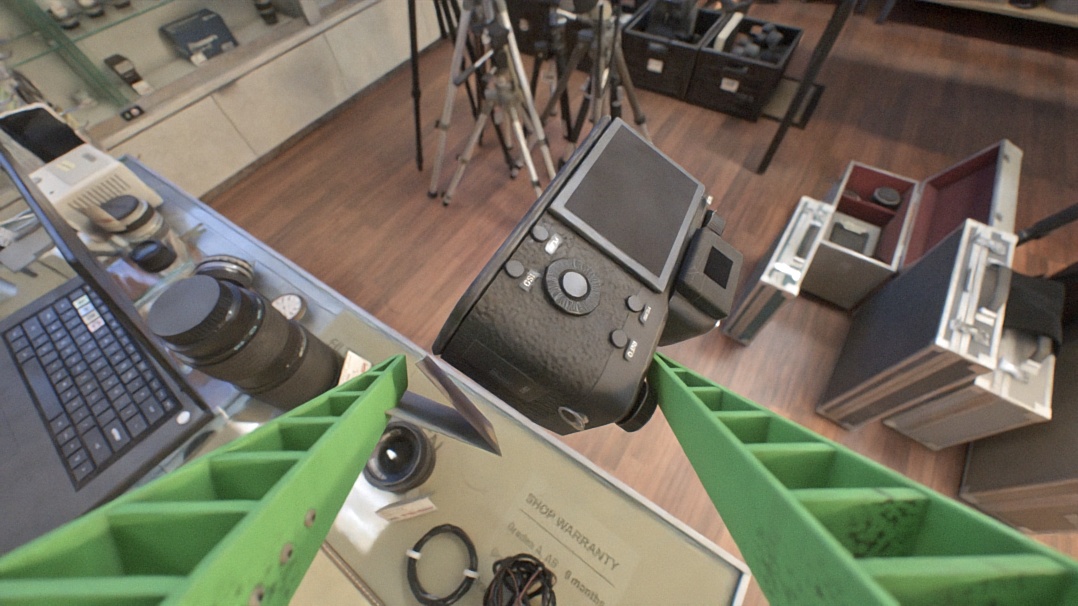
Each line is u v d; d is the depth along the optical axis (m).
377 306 1.656
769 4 2.923
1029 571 0.058
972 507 1.179
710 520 1.192
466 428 0.150
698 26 2.379
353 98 2.454
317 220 1.940
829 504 0.073
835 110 2.219
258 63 1.919
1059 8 2.322
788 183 1.931
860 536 0.075
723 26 2.199
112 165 0.615
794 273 1.211
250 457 0.085
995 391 1.004
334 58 2.213
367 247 1.833
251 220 1.961
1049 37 2.519
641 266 0.146
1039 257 1.639
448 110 1.644
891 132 2.098
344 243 1.852
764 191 1.910
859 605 0.056
